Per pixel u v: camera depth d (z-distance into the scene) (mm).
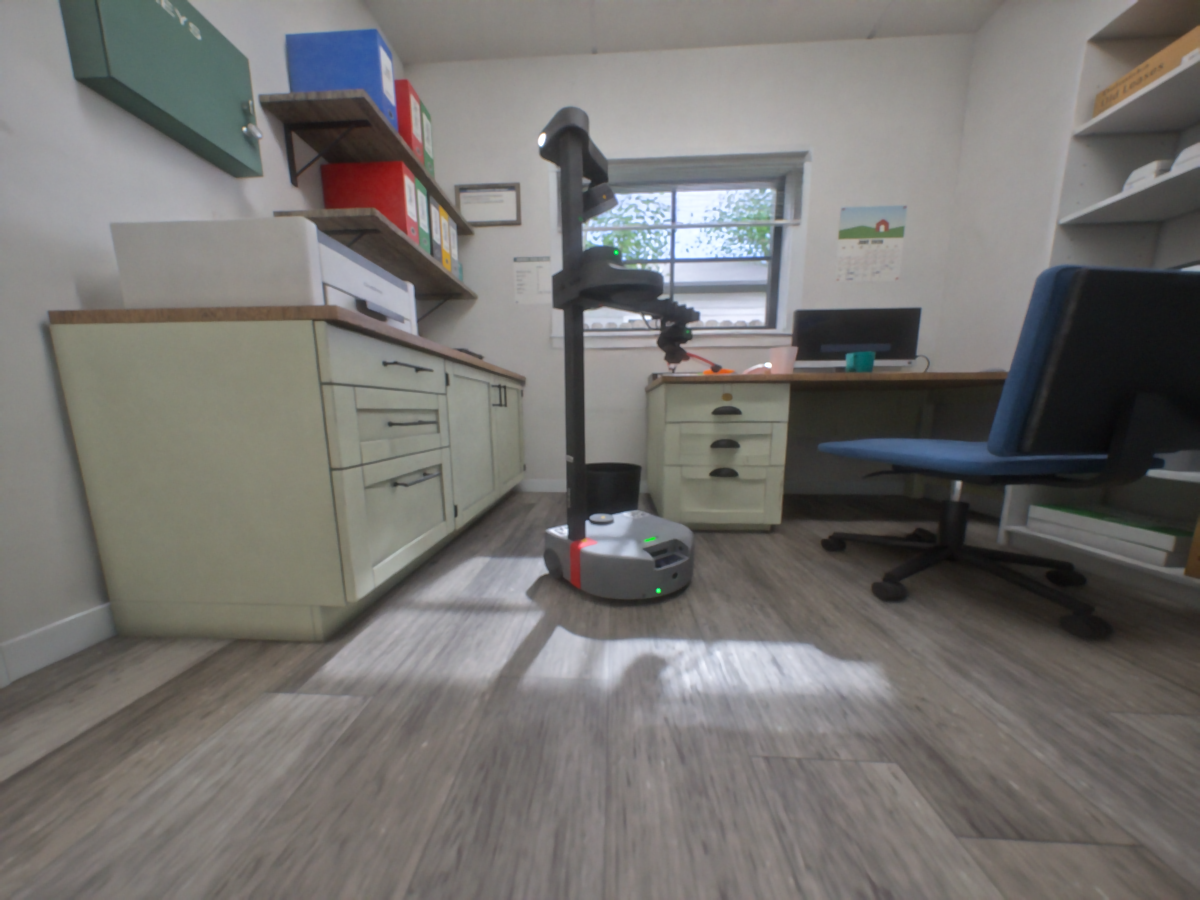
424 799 427
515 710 553
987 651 683
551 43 1670
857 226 1769
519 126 1781
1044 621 779
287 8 1143
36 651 640
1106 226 1063
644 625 770
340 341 663
